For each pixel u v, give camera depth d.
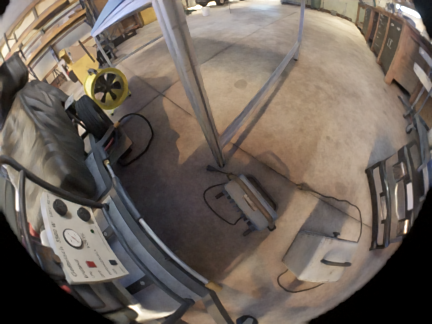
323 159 0.562
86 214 0.223
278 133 0.728
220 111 0.913
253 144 0.718
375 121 0.558
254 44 1.505
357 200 0.345
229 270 0.327
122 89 1.150
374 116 0.583
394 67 0.518
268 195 0.519
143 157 0.782
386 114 0.538
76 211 0.206
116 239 0.271
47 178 0.205
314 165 0.559
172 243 0.442
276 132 0.735
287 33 1.669
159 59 1.703
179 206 0.568
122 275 0.124
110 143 0.544
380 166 0.306
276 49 1.357
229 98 0.976
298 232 0.378
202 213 0.533
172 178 0.670
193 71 0.260
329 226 0.336
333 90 0.838
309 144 0.638
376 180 0.308
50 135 0.279
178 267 0.223
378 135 0.490
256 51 1.377
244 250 0.386
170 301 0.117
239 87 1.034
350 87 0.817
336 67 1.013
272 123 0.778
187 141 0.808
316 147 0.615
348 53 1.170
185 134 0.843
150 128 0.858
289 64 1.135
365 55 1.112
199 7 5.276
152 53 1.947
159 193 0.622
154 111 1.036
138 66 1.730
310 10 3.202
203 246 0.425
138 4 0.176
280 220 0.442
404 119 0.398
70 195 0.220
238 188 0.373
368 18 1.141
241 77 1.111
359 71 0.920
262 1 4.701
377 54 1.019
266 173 0.603
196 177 0.657
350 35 1.625
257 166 0.636
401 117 0.430
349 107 0.705
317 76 0.971
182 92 1.120
